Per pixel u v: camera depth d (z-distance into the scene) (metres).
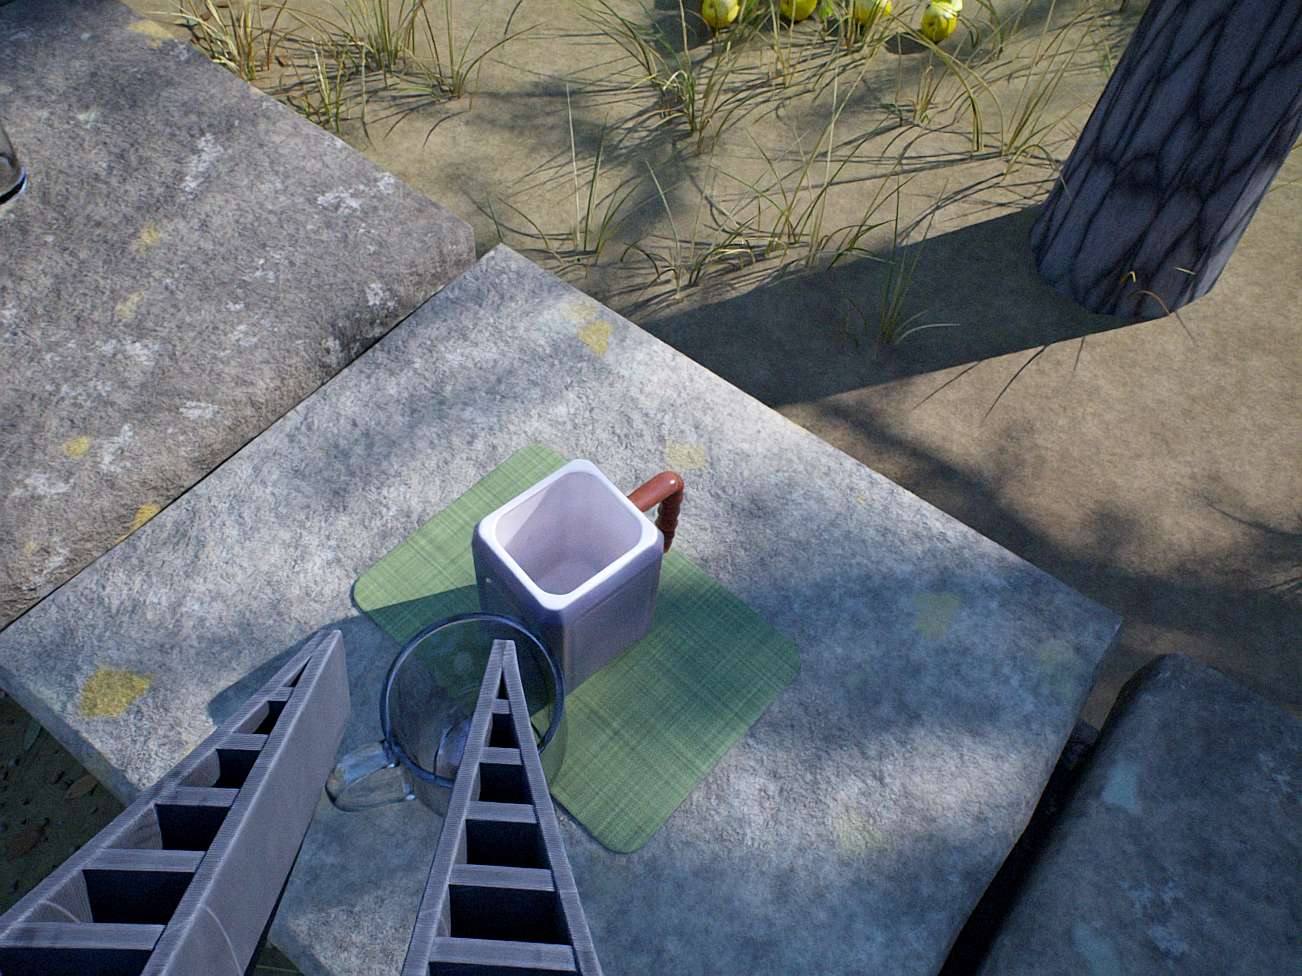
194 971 0.144
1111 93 1.586
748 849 0.572
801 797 0.588
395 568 0.655
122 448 0.698
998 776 0.600
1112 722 0.660
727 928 0.550
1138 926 0.562
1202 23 1.395
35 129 0.857
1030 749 0.609
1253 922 0.567
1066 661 0.640
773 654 0.632
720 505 0.691
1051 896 0.568
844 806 0.586
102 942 0.140
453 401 0.730
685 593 0.652
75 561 0.679
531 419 0.724
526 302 0.783
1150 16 1.483
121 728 0.597
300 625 0.634
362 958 0.537
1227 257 1.745
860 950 0.548
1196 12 1.393
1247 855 0.585
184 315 0.762
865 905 0.559
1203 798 0.600
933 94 2.032
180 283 0.779
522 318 0.775
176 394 0.724
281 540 0.665
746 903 0.557
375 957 0.538
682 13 2.010
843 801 0.588
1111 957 0.553
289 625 0.634
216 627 0.632
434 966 0.139
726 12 2.107
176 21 2.110
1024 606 0.659
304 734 0.180
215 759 0.170
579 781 0.586
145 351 0.743
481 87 1.939
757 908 0.556
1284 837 0.591
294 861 0.181
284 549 0.662
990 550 0.681
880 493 0.701
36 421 0.707
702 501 0.692
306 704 0.180
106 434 0.704
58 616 0.633
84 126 0.862
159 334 0.752
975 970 0.595
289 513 0.676
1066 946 0.555
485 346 0.759
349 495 0.685
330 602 0.643
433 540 0.666
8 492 0.677
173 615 0.635
